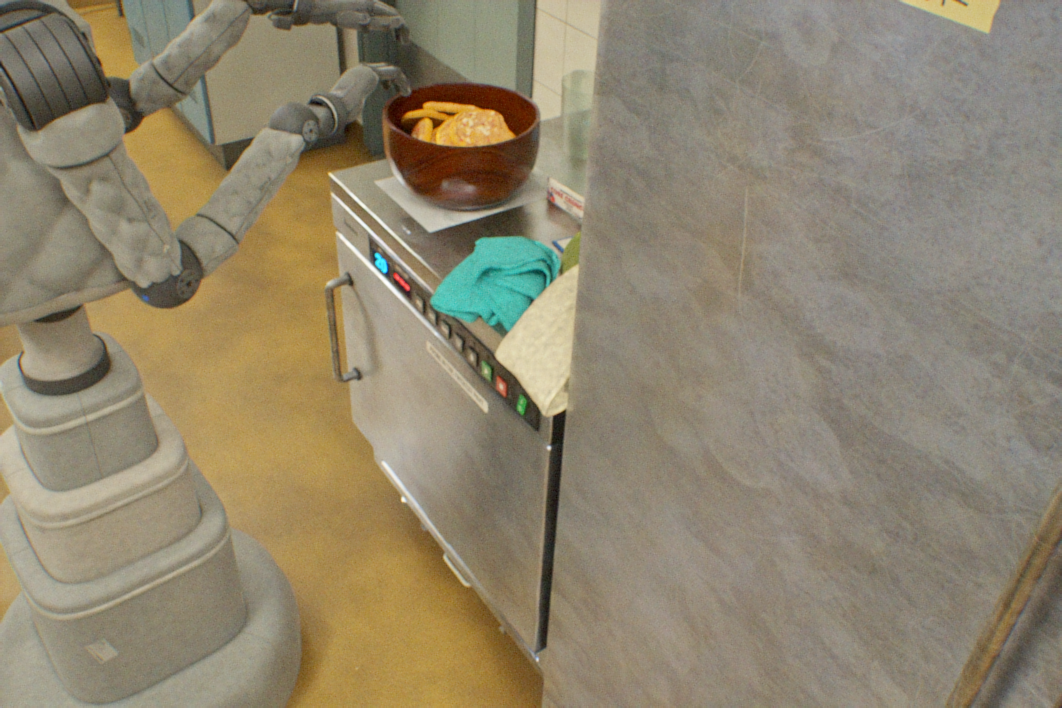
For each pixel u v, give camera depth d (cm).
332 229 343.2
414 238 169.9
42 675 180.1
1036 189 70.6
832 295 90.1
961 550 86.9
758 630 116.6
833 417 95.0
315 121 145.8
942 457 85.4
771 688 118.1
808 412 97.7
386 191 182.5
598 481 137.6
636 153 107.5
